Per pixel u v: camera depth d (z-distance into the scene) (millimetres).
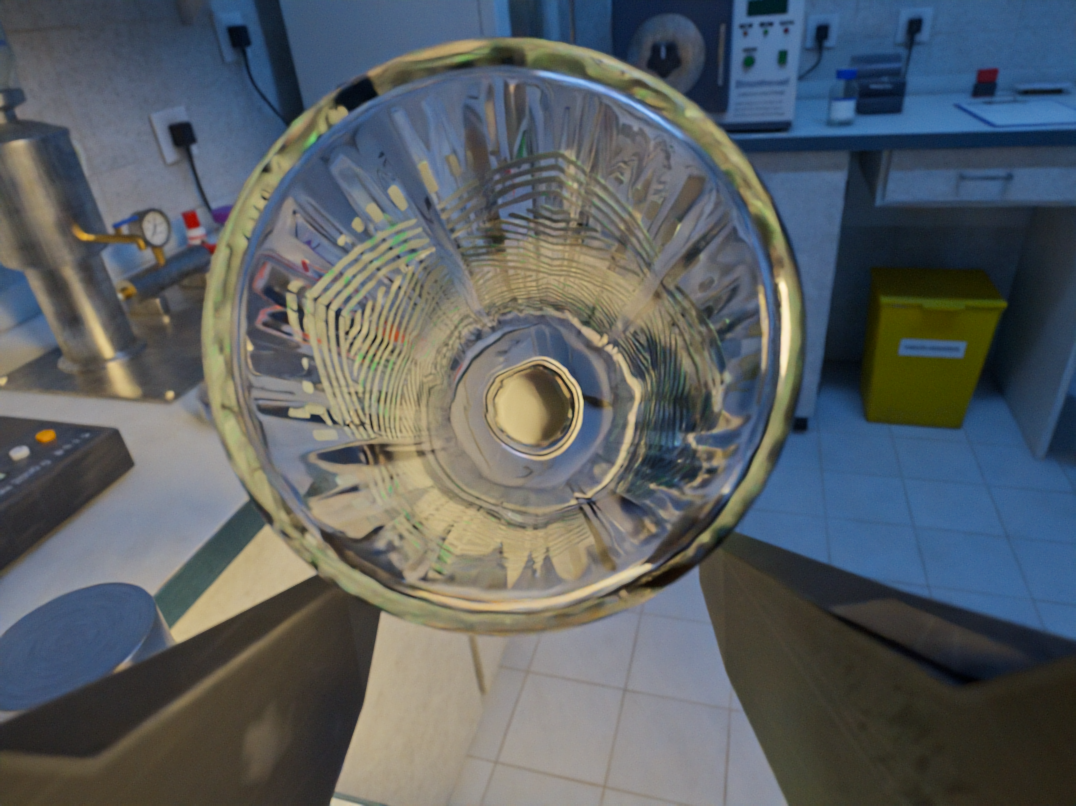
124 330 856
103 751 51
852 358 2495
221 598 609
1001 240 2171
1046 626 1468
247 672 69
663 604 1606
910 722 55
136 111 1186
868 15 1971
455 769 1188
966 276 2031
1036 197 1621
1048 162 1580
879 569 1644
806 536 1758
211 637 73
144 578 522
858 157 2134
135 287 940
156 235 977
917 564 1647
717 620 97
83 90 1091
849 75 1664
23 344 939
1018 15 1881
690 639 1515
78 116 1086
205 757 62
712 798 1220
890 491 1879
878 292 1989
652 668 1460
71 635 186
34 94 1017
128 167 1179
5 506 532
